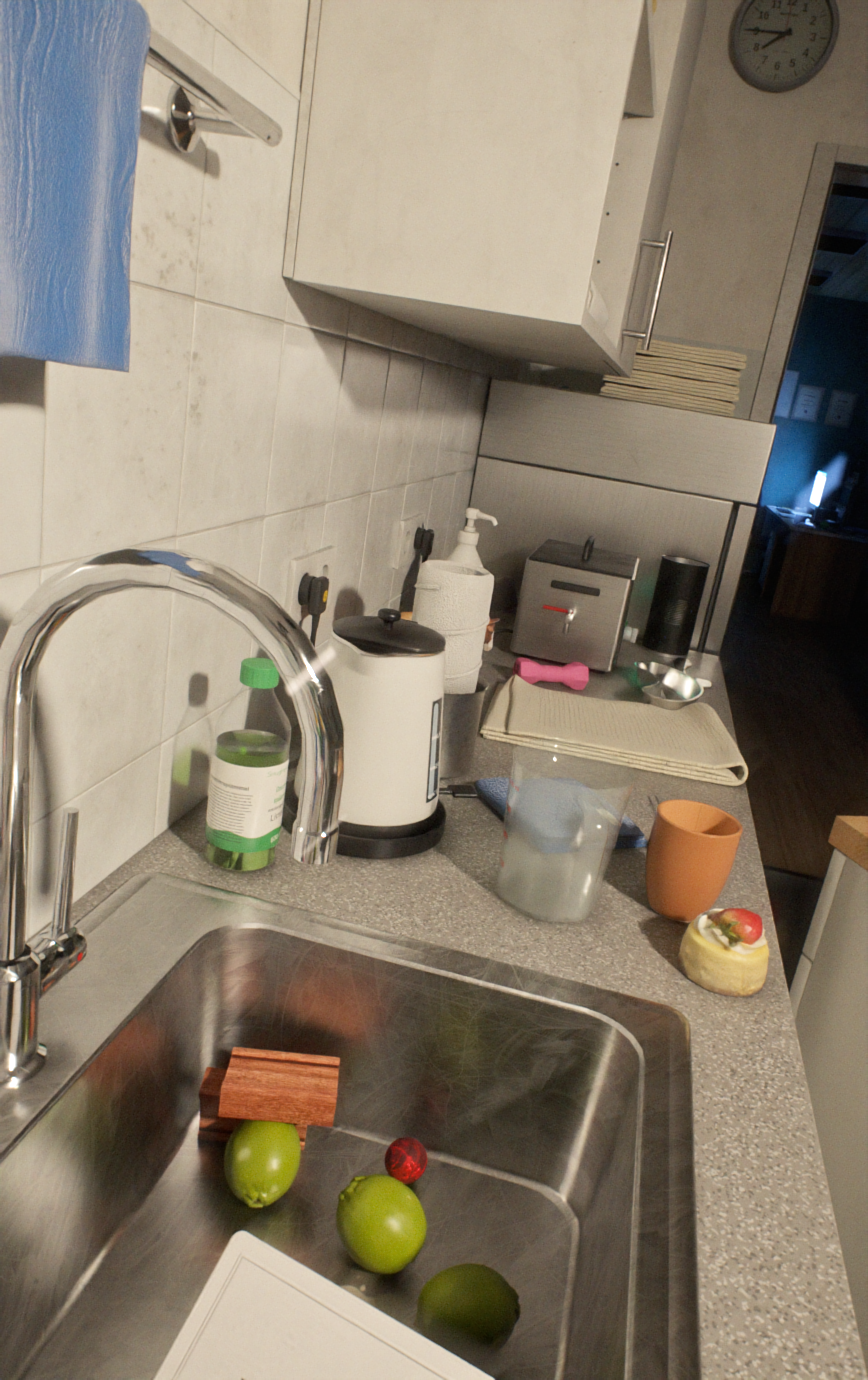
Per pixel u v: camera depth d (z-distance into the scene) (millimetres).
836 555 7920
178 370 811
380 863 988
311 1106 771
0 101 443
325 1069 819
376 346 1316
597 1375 569
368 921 880
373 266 946
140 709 875
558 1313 724
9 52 446
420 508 1761
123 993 725
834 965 1234
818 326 9414
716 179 2668
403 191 922
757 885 1081
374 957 829
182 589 512
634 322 1739
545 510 2174
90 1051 661
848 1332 549
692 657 2101
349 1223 717
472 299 935
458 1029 826
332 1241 752
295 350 1043
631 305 1562
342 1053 853
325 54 905
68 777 780
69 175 498
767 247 2686
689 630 2057
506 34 870
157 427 798
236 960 844
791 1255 595
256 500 1028
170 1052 780
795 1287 573
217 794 904
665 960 899
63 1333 649
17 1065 624
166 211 742
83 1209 675
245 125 690
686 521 2117
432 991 824
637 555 2158
